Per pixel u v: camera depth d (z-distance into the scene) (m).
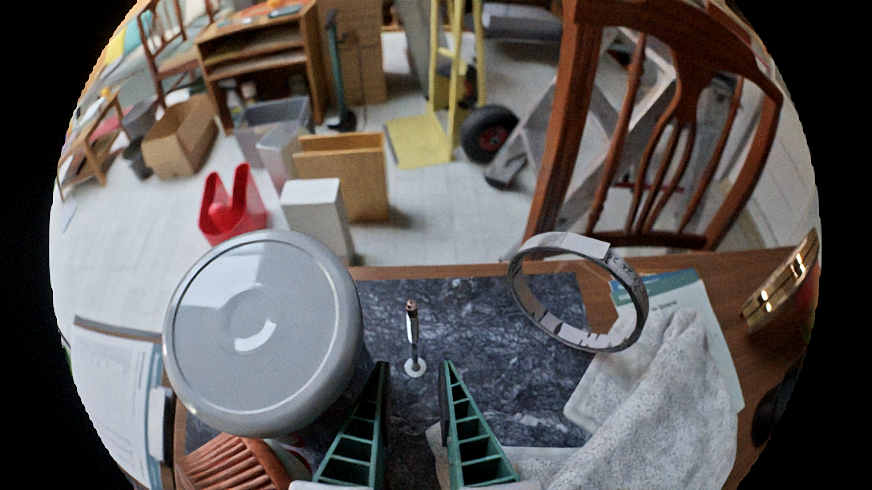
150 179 1.415
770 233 1.113
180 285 0.122
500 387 0.222
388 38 2.288
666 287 0.268
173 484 0.240
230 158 1.483
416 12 1.369
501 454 0.099
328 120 1.582
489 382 0.224
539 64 2.115
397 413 0.210
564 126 0.377
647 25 0.304
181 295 0.120
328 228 0.977
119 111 1.421
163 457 0.246
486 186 1.394
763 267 0.285
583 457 0.159
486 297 0.262
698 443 0.166
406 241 1.226
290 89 1.740
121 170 1.477
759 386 0.204
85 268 1.074
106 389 0.285
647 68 0.928
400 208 1.313
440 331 0.245
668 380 0.186
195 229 1.231
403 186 1.380
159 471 0.244
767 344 0.228
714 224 0.549
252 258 0.133
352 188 1.130
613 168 0.457
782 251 0.301
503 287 0.267
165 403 0.299
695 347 0.200
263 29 1.411
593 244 0.177
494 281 0.270
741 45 0.283
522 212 1.321
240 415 0.096
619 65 2.250
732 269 0.283
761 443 0.150
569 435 0.201
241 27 1.125
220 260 0.131
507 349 0.238
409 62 1.721
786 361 0.210
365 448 0.105
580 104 0.356
